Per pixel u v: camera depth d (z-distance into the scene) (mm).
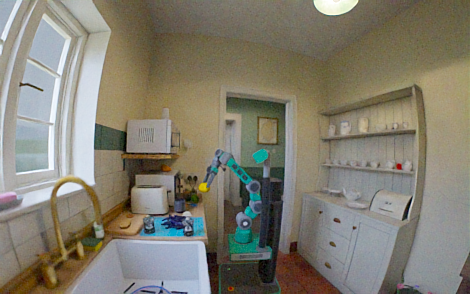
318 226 1652
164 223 904
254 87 1847
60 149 650
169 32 1598
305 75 1992
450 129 655
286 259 1887
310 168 2051
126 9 806
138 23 1060
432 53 680
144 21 1171
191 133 1724
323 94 2063
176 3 1173
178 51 1644
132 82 1194
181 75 1669
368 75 1384
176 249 734
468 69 440
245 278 1264
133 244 688
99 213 411
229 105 4159
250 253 1073
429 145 836
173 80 1654
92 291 406
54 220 368
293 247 2060
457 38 445
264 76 1868
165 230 844
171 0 1127
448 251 582
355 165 1534
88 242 544
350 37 1420
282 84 1922
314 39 1616
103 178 848
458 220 561
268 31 1597
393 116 1133
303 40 1674
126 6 792
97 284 449
